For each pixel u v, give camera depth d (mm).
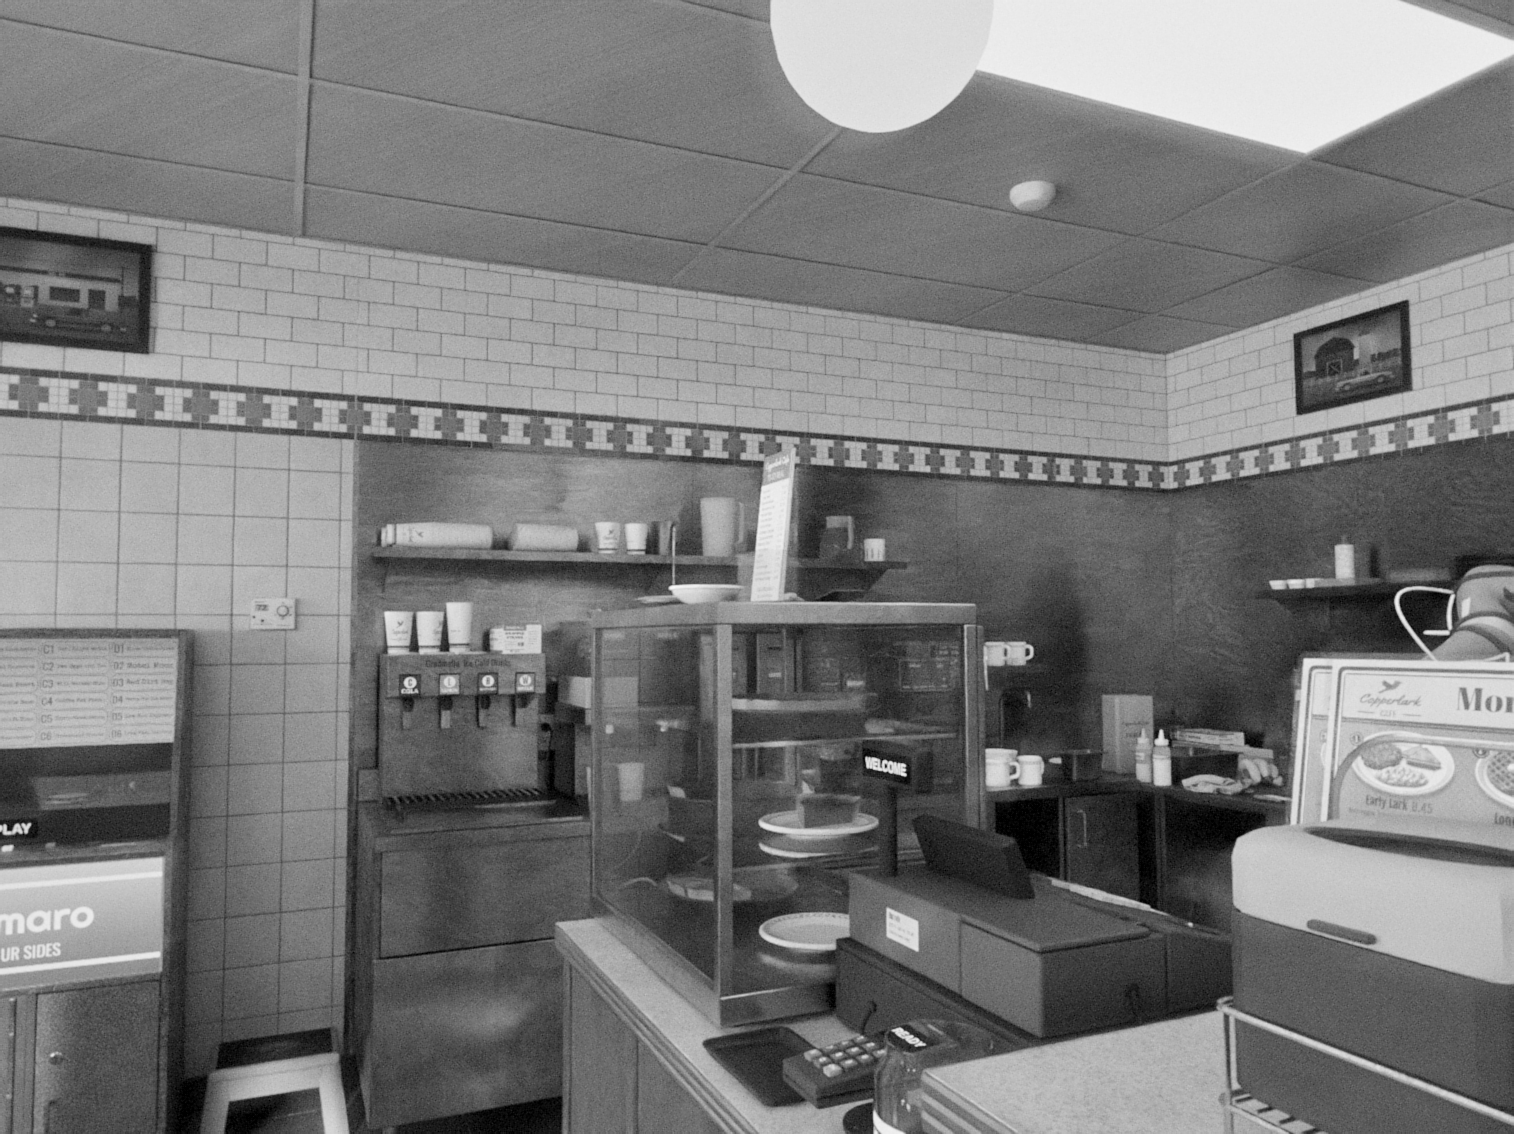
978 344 4554
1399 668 842
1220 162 2965
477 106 2634
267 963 3327
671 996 1505
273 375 3424
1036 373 4671
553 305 3809
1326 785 880
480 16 2252
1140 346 4851
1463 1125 547
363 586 3500
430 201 3205
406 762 3331
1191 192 3165
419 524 3376
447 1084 2850
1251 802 3450
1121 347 4850
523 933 2954
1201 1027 898
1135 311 4342
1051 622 4632
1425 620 3827
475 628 3639
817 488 4202
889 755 1358
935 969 1219
